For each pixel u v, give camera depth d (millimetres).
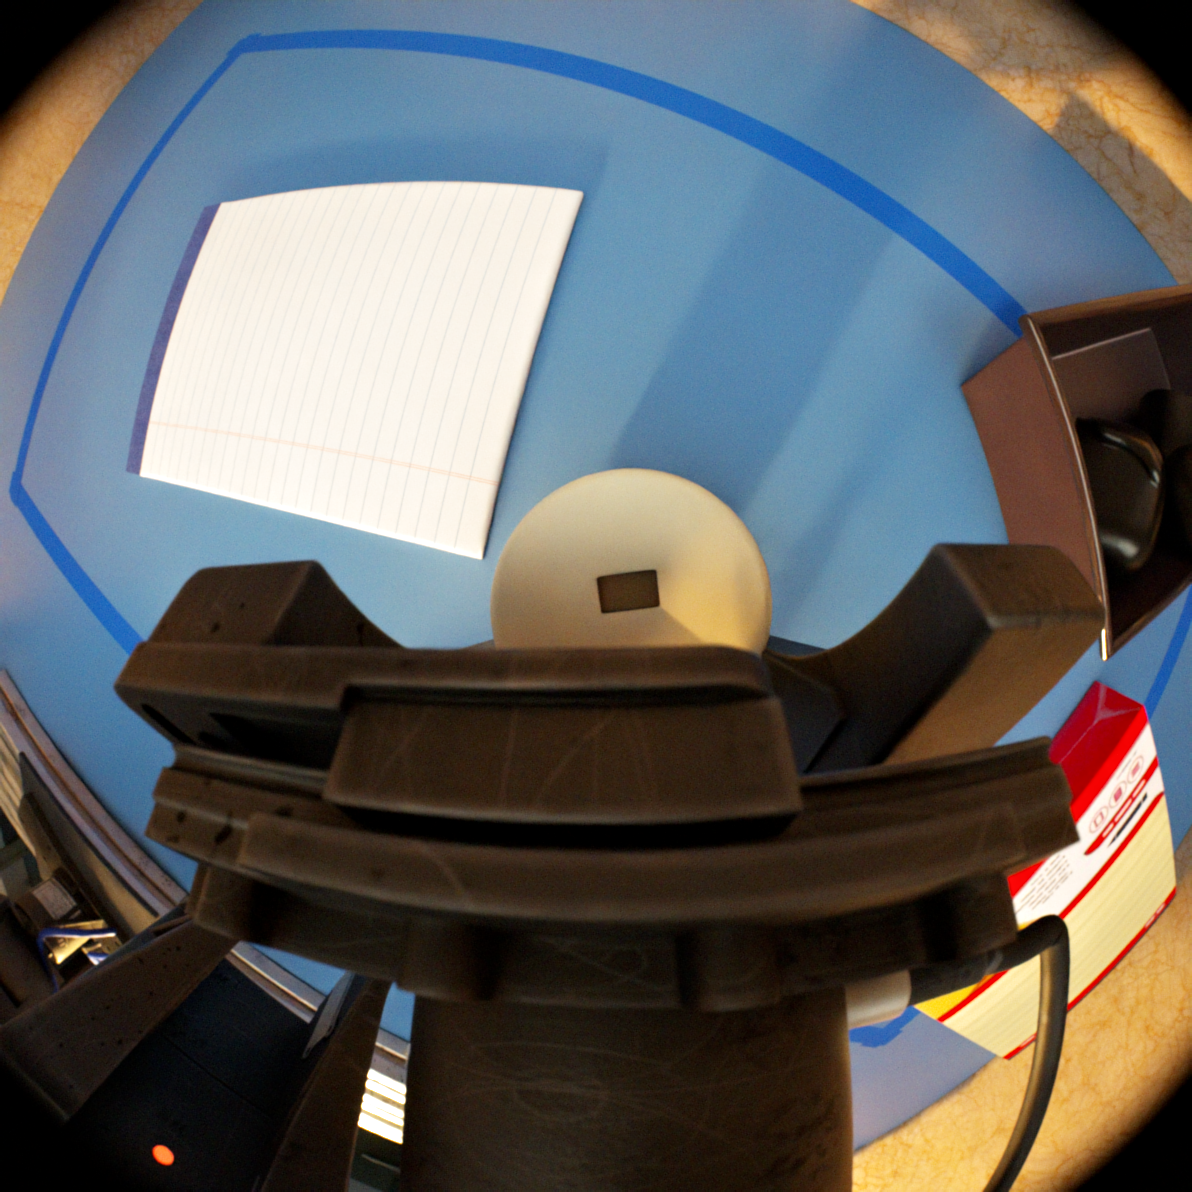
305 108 171
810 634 199
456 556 203
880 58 146
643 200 176
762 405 187
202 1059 61
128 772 241
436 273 181
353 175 179
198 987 83
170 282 191
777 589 197
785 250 176
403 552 204
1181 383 148
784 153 167
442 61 165
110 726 236
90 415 206
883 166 163
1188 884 170
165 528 211
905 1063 242
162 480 208
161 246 187
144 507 211
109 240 187
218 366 191
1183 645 182
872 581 194
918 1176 187
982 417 171
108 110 162
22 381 206
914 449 185
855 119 158
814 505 191
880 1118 259
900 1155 227
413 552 204
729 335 184
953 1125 213
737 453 191
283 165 178
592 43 160
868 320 178
